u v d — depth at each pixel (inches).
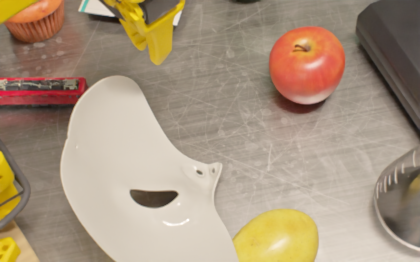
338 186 23.24
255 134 24.52
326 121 24.70
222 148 24.26
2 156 19.21
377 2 25.20
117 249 19.50
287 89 23.72
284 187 23.30
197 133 24.65
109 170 21.54
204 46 26.85
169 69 26.30
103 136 21.95
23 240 22.23
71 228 22.79
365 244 22.05
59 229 22.79
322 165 23.71
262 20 27.47
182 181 22.39
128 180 21.80
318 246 20.84
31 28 26.35
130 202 21.26
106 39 27.26
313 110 24.98
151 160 22.84
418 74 23.39
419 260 21.68
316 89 23.43
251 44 26.81
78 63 26.65
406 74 23.68
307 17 27.46
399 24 24.57
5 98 25.02
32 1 15.76
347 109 24.94
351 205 22.83
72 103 25.17
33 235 22.71
